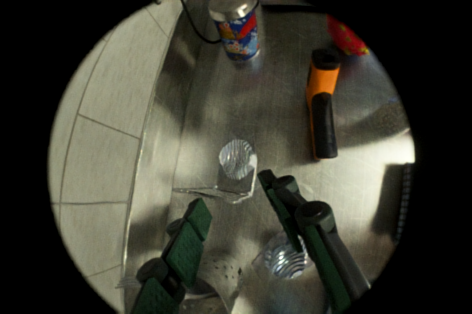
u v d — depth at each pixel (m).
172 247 0.088
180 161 0.335
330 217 0.059
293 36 0.311
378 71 0.256
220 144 0.318
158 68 0.259
